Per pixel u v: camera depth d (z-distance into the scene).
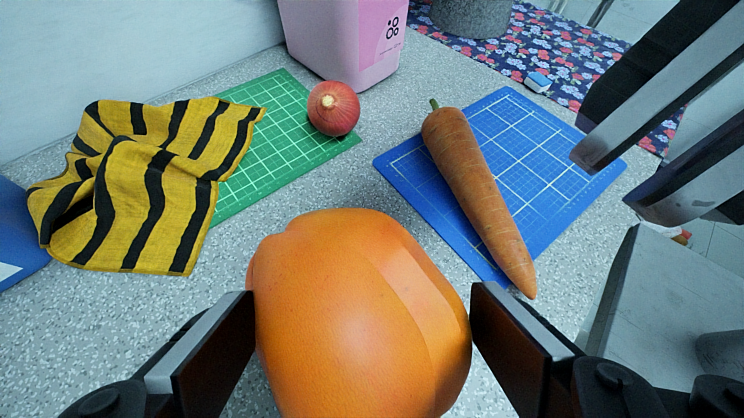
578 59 0.522
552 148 0.387
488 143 0.386
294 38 0.430
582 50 0.541
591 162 0.052
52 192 0.270
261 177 0.339
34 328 0.242
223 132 0.374
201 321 0.069
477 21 0.519
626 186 0.359
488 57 0.511
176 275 0.272
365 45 0.368
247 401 0.221
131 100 0.394
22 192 0.292
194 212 0.307
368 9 0.333
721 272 0.500
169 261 0.278
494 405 0.227
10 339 0.236
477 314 0.088
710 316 0.456
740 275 1.255
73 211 0.287
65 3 0.294
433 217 0.318
